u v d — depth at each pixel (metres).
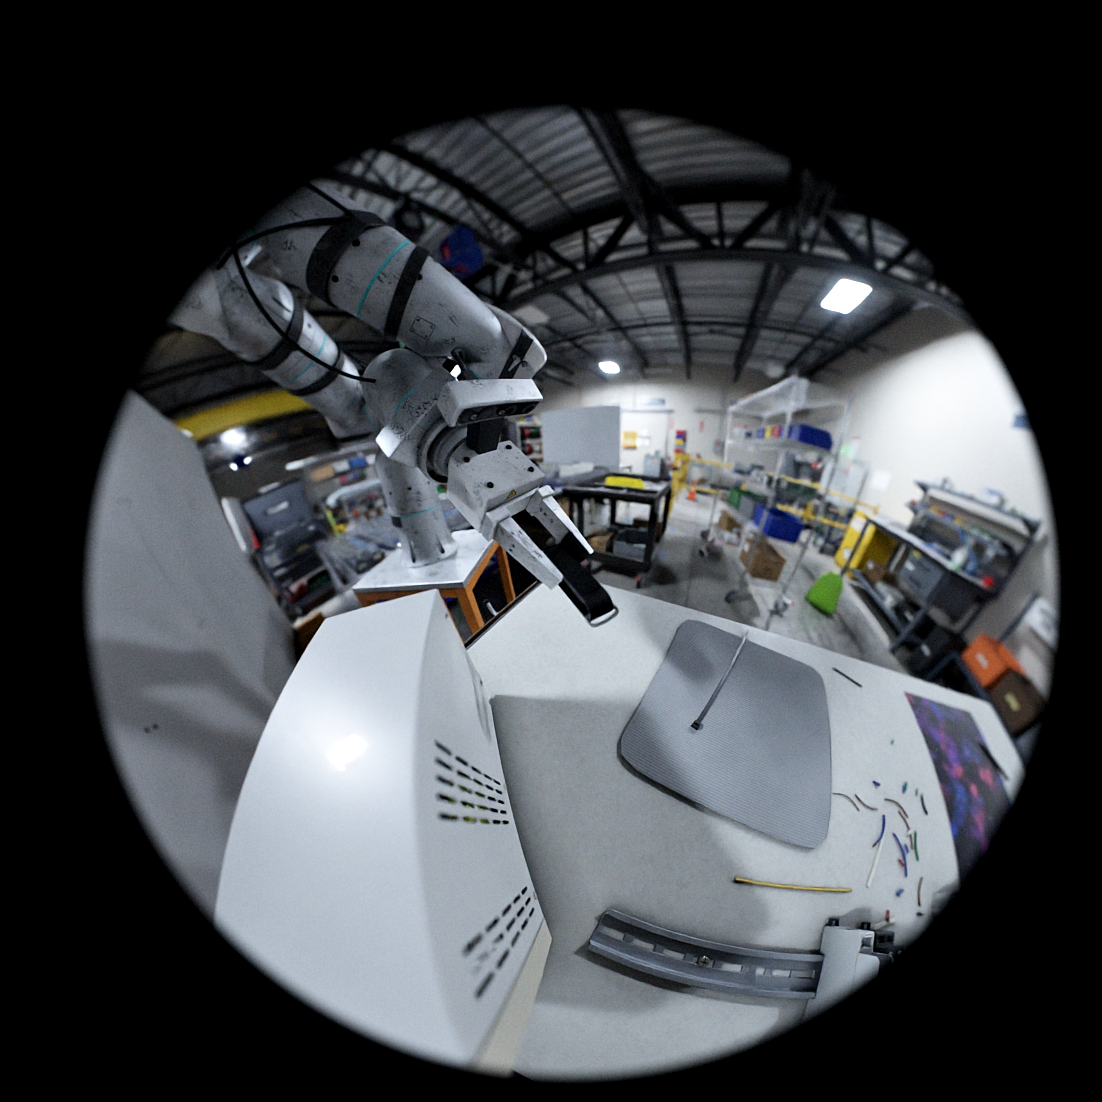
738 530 2.140
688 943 0.051
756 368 3.997
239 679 0.356
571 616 0.359
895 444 1.181
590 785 0.168
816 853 0.073
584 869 0.110
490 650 0.305
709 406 5.425
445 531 0.505
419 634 0.118
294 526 1.629
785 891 0.060
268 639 0.740
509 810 0.140
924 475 0.835
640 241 0.890
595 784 0.168
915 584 0.799
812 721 0.172
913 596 1.088
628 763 0.182
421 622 0.127
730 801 0.135
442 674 0.123
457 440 0.178
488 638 0.324
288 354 0.089
